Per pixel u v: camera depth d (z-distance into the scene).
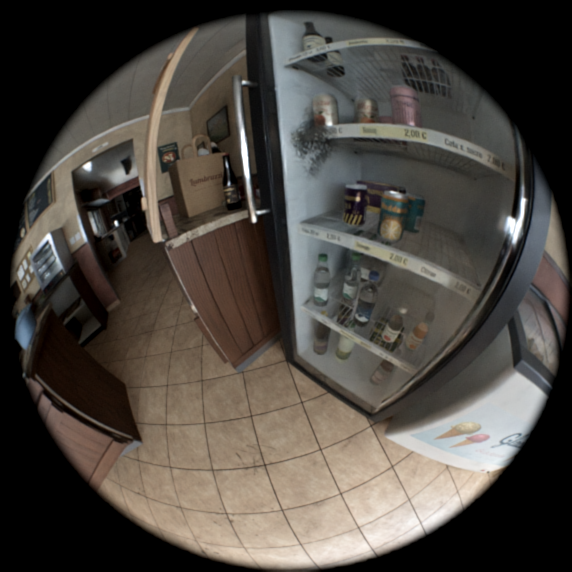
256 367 1.047
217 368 1.041
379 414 0.533
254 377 0.990
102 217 3.055
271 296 0.943
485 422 0.135
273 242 0.462
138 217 5.403
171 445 0.573
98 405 0.377
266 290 0.896
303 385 0.933
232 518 0.255
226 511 0.291
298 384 0.940
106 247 2.661
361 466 0.503
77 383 0.299
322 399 0.852
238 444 0.653
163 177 1.550
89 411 0.270
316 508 0.335
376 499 0.308
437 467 0.317
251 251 0.717
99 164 1.111
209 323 0.694
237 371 0.990
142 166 1.244
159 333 1.285
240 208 0.604
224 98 0.839
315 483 0.466
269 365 1.058
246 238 0.669
